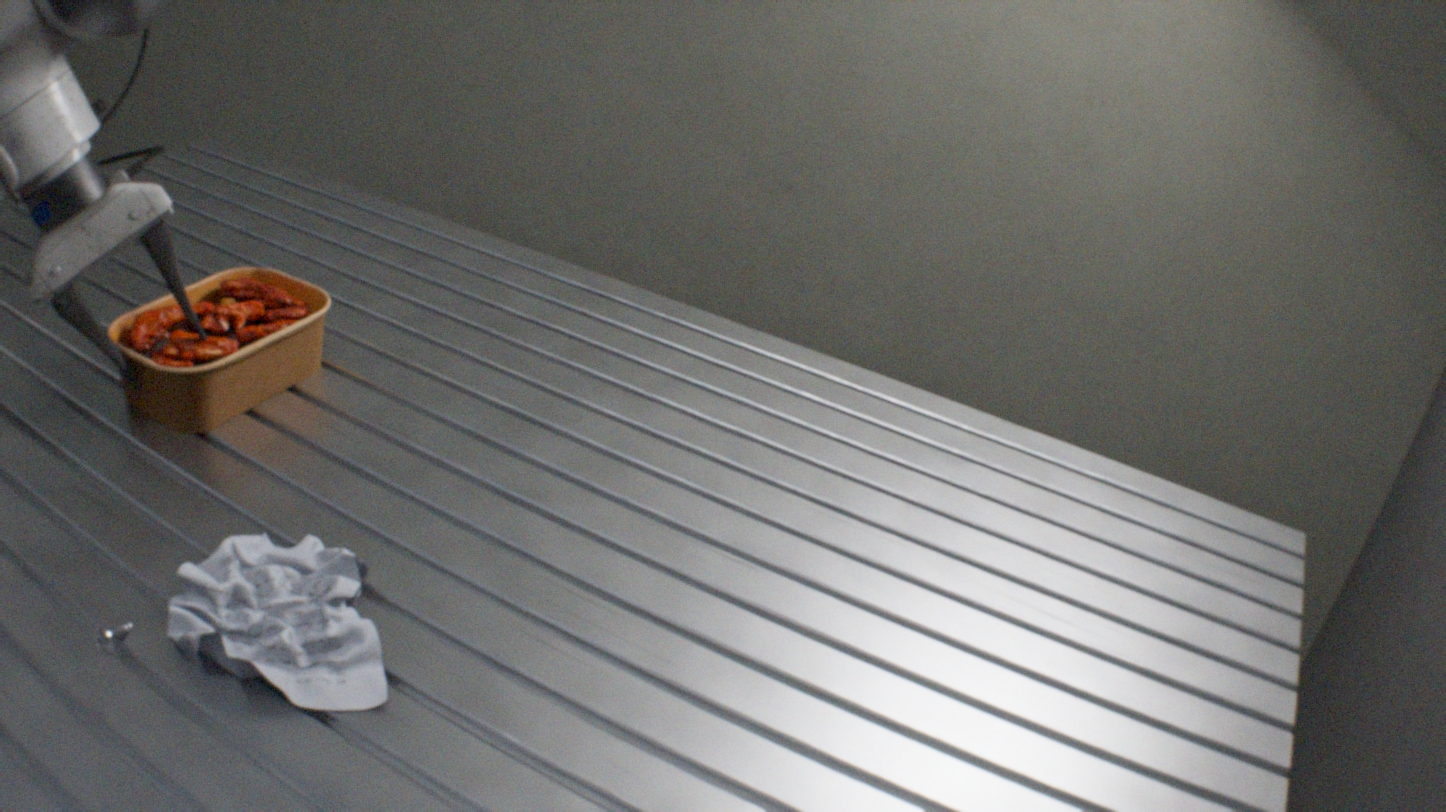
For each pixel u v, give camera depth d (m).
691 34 1.414
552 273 1.060
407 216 1.136
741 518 0.751
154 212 0.679
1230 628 0.724
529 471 0.759
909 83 1.310
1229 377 1.258
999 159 1.294
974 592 0.715
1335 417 1.210
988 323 1.378
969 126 1.296
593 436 0.813
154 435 0.715
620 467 0.783
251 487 0.686
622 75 1.482
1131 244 1.258
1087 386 1.347
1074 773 0.576
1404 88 1.043
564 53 1.509
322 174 1.808
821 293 1.469
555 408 0.840
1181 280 1.245
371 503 0.696
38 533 0.598
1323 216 1.139
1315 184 1.131
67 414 0.715
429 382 0.843
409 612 0.615
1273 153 1.141
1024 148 1.275
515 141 1.601
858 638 0.657
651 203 1.536
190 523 0.641
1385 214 1.102
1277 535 0.835
